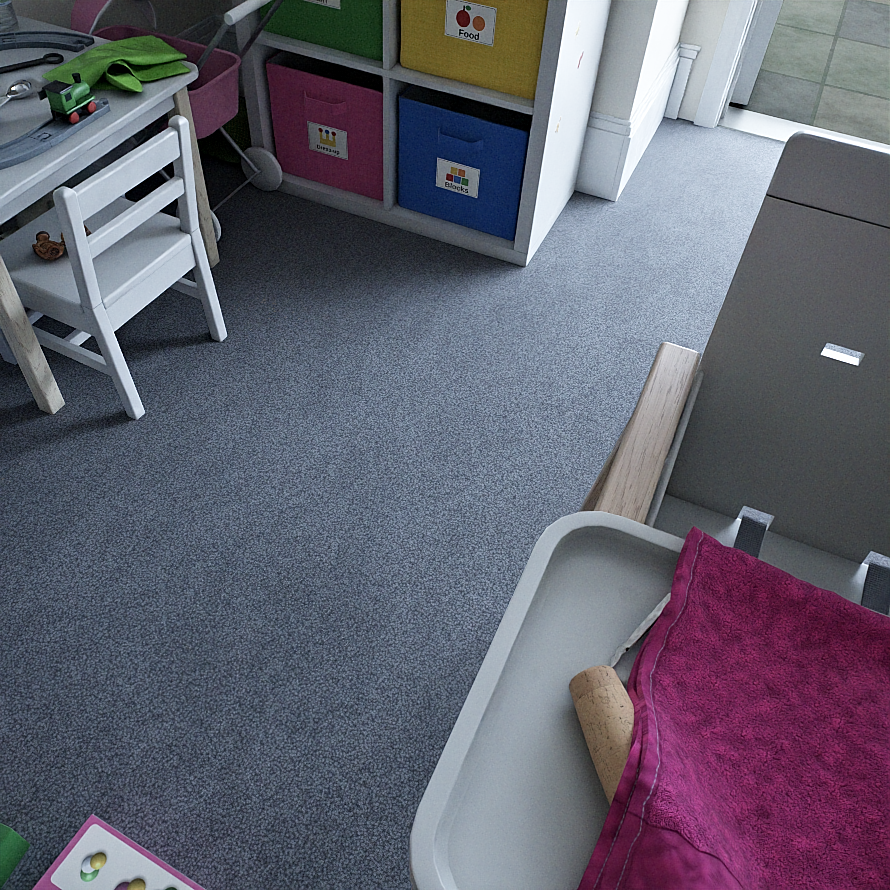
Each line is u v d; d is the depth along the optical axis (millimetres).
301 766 1162
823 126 2551
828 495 739
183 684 1232
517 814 428
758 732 457
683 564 500
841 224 600
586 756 450
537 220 1916
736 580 505
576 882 408
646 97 2133
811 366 674
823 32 3052
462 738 433
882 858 410
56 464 1496
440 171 1925
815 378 678
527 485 1526
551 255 2015
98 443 1535
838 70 2834
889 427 678
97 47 1557
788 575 504
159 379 1655
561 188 2045
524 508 1490
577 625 504
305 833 1103
